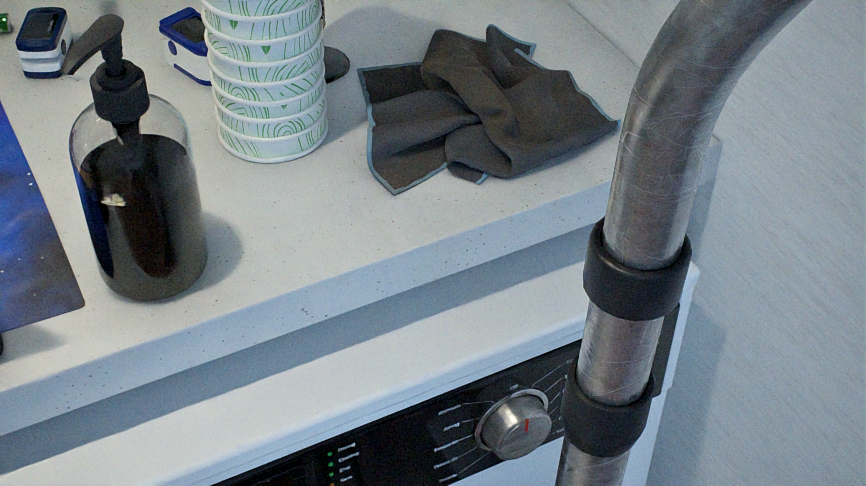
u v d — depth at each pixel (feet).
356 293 2.571
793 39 2.522
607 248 1.547
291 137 2.731
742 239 2.911
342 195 2.691
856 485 2.810
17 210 2.635
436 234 2.602
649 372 1.714
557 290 2.812
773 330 2.914
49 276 2.488
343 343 2.682
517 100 2.871
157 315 2.415
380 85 2.990
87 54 2.053
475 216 2.646
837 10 2.380
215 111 2.792
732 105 2.781
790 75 2.566
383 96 2.956
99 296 2.452
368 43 3.131
